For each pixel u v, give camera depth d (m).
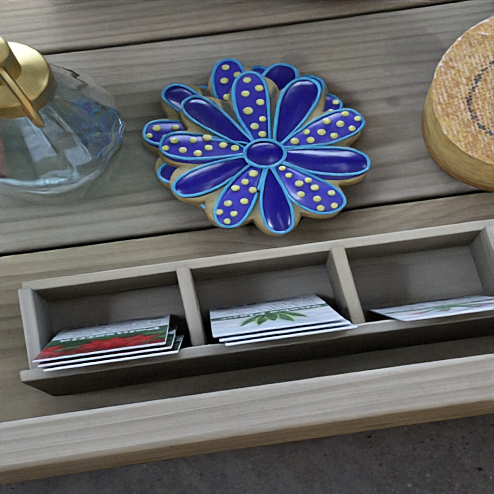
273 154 0.500
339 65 0.543
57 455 0.375
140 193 0.518
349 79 0.540
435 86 0.491
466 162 0.491
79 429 0.379
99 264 0.505
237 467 1.242
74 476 1.241
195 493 1.232
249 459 1.246
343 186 0.518
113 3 0.557
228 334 0.400
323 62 0.543
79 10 0.556
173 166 0.505
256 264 0.476
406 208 0.514
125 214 0.514
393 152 0.525
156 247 0.508
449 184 0.518
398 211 0.513
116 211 0.515
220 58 0.545
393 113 0.532
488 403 0.392
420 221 0.511
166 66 0.544
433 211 0.513
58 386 0.447
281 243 0.508
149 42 0.554
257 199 0.494
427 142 0.520
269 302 0.481
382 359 0.487
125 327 0.459
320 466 1.242
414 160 0.523
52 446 0.377
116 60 0.545
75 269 0.504
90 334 0.451
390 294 0.492
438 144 0.501
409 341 0.468
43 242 0.509
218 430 0.378
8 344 0.491
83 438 0.377
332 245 0.470
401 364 0.486
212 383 0.483
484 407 0.420
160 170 0.505
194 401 0.382
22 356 0.489
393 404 0.381
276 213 0.488
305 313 0.428
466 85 0.491
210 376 0.485
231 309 0.474
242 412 0.380
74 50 0.551
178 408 0.381
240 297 0.492
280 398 0.382
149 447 0.377
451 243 0.491
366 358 0.487
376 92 0.537
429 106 0.502
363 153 0.500
